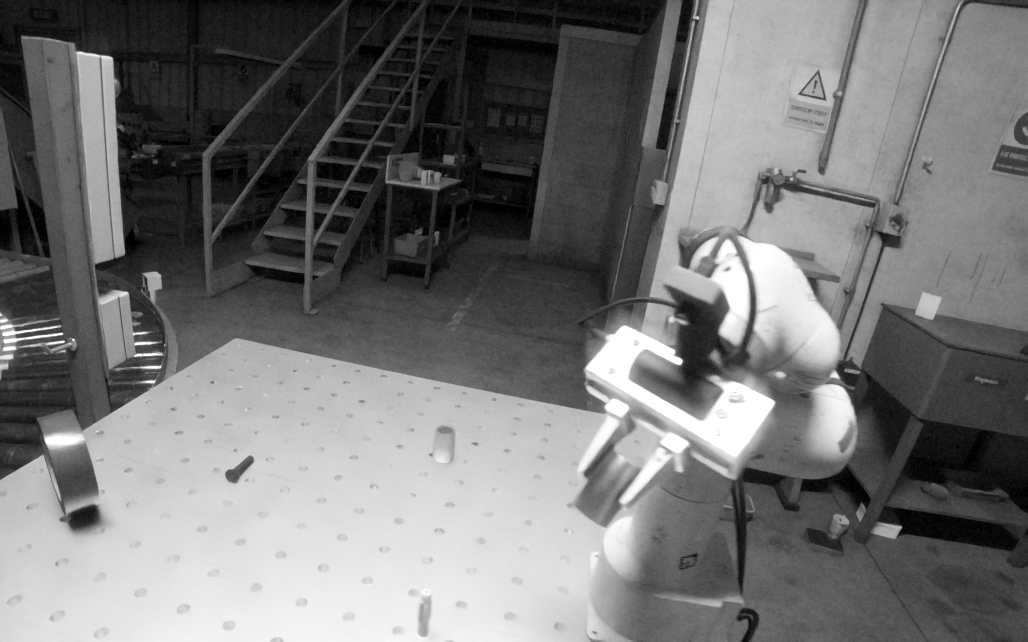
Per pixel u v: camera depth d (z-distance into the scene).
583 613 0.538
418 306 4.130
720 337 0.359
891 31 1.875
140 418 0.741
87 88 0.698
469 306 4.287
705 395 0.342
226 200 7.322
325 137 3.470
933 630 1.647
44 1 9.352
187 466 0.662
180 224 4.783
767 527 2.123
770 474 2.468
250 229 5.823
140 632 0.434
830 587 1.813
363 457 0.747
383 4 8.550
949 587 1.852
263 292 3.974
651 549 0.492
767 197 2.132
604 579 0.521
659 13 3.614
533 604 0.543
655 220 2.563
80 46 9.550
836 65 1.954
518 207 9.412
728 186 2.190
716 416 0.344
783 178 2.066
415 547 0.600
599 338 0.437
